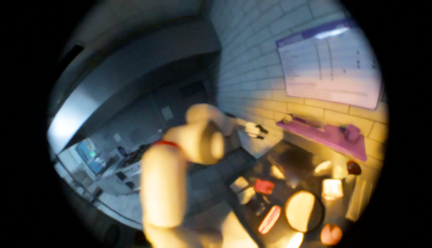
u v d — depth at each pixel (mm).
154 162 131
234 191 472
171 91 1835
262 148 1188
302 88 401
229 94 1453
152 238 76
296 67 373
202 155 183
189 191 1356
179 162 162
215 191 1259
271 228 196
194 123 256
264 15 318
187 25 724
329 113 283
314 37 177
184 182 158
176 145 192
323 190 187
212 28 839
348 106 162
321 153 355
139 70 704
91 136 1059
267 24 355
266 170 526
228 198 1081
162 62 786
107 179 913
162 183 121
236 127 641
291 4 144
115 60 517
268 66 581
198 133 199
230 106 1628
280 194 336
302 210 190
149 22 603
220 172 1622
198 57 1595
